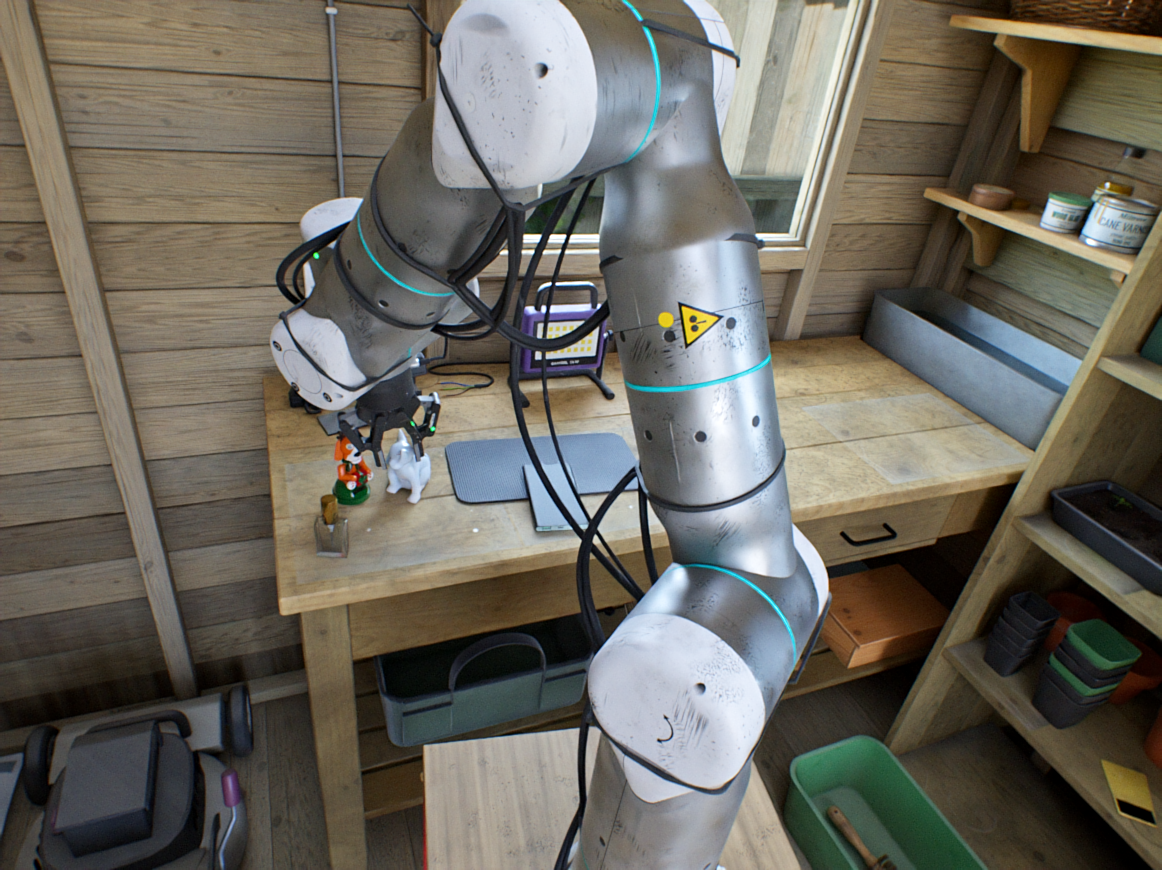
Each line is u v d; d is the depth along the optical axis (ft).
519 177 1.336
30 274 3.764
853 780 5.618
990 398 4.860
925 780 5.425
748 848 2.632
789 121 7.789
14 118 3.411
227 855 4.428
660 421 1.623
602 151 1.381
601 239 1.585
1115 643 4.316
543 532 3.427
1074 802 5.574
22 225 3.641
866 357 5.627
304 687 5.806
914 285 6.073
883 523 4.308
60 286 3.843
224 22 3.511
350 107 3.898
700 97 1.480
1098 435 4.218
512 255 1.524
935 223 5.818
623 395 4.659
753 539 1.727
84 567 4.733
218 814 4.342
